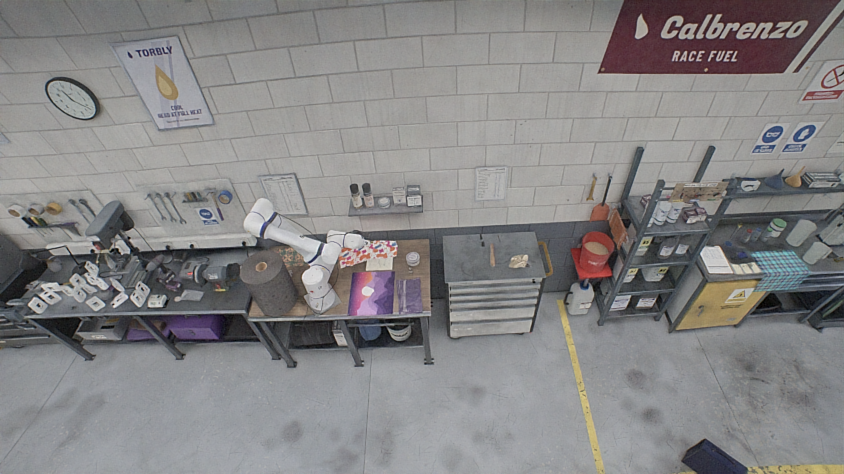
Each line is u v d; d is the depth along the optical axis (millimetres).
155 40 2263
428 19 2280
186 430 3323
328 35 2323
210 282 3315
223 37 2291
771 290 3257
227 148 2854
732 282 3193
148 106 2572
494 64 2489
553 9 2243
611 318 3815
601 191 3245
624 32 2326
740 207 3404
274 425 3352
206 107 2600
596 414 3303
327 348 3620
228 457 3167
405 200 3118
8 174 2932
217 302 3171
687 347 3662
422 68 2497
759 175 3145
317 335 3551
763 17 2247
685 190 2665
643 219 2903
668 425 3188
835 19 2273
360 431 3308
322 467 3110
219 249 3574
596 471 2992
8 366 3808
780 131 2834
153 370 3725
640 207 3166
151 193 3093
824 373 3397
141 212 3261
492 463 3089
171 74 2425
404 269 3334
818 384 3333
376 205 3158
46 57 2317
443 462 3113
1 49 2283
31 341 3720
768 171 3116
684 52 2407
